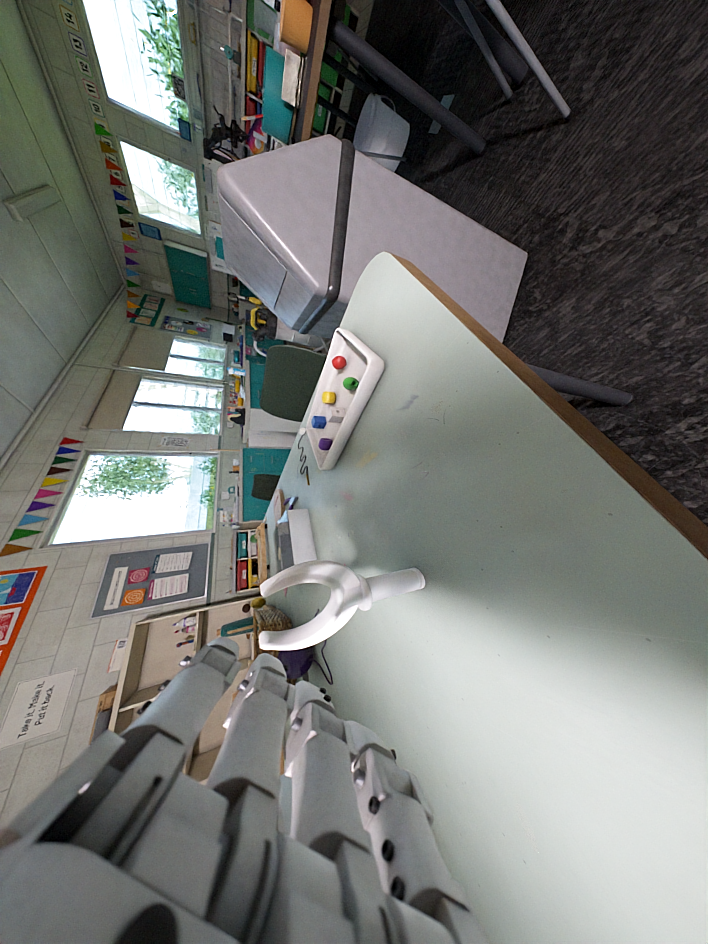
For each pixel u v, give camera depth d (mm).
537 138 771
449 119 850
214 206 3055
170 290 5292
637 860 88
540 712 117
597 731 98
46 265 3038
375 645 257
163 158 3727
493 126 906
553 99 665
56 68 2956
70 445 2808
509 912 129
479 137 902
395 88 780
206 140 1867
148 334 4354
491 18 918
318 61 684
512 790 128
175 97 3154
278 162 479
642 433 564
